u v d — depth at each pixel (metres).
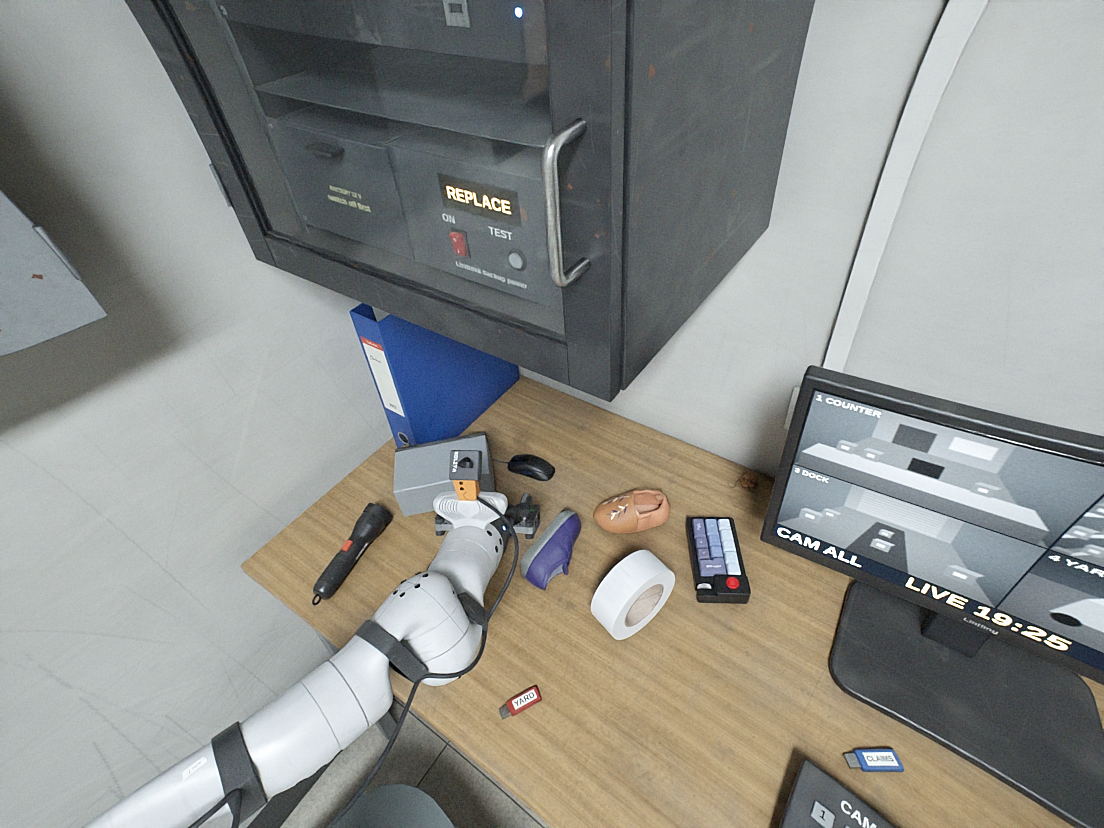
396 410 1.009
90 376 0.731
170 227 0.744
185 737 1.047
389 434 1.192
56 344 0.697
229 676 1.073
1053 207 0.610
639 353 0.558
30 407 0.701
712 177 0.555
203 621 0.985
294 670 1.206
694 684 0.779
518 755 0.733
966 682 0.755
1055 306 0.654
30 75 0.627
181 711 1.019
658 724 0.747
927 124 0.607
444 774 1.388
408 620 0.565
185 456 0.859
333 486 1.116
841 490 0.669
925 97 0.597
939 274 0.691
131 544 0.843
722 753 0.720
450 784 1.373
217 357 0.847
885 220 0.675
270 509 1.015
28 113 0.631
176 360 0.803
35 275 0.570
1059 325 0.662
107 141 0.674
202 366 0.834
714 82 0.488
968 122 0.605
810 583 0.870
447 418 1.091
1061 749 0.716
